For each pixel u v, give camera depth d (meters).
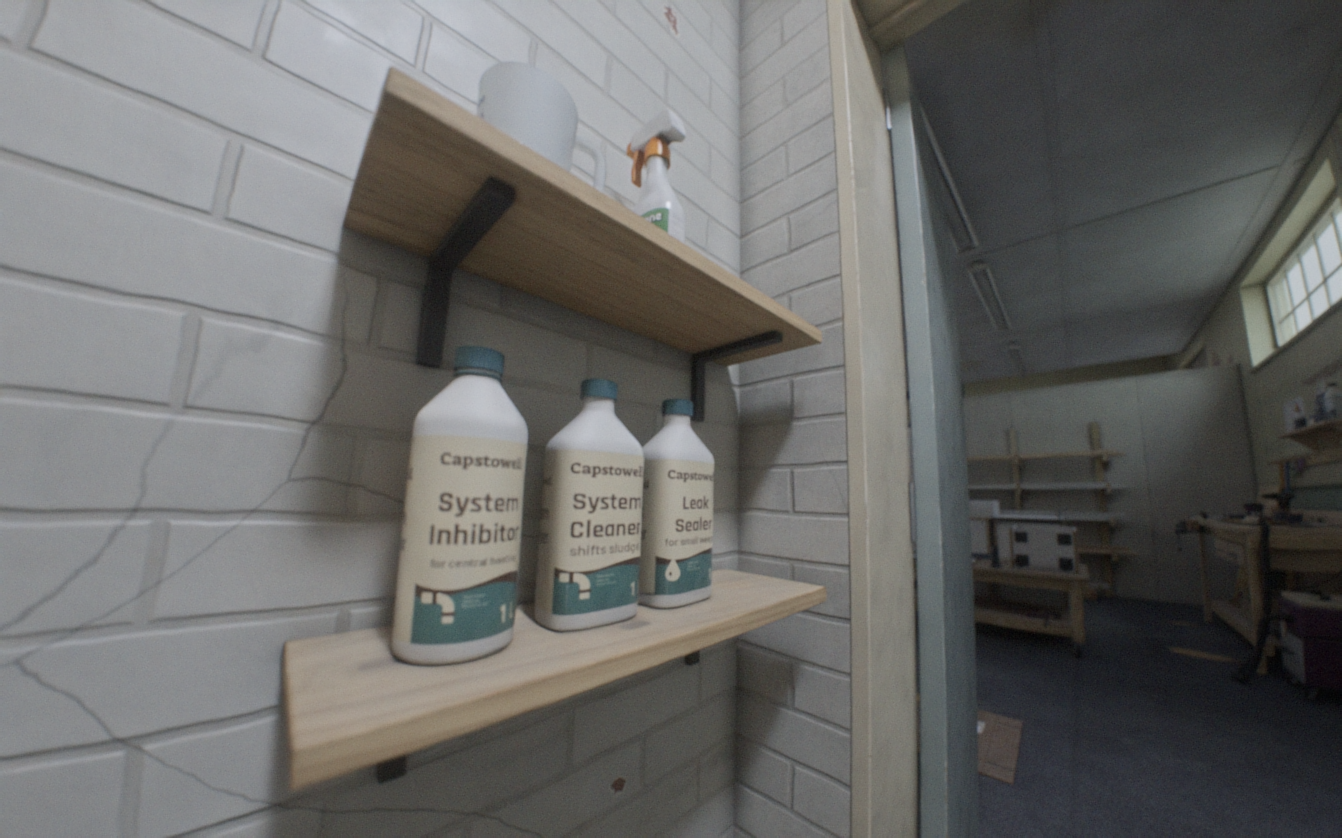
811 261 0.686
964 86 2.074
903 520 0.690
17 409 0.225
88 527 0.243
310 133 0.342
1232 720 1.774
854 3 0.755
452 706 0.230
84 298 0.248
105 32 0.256
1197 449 3.966
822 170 0.690
